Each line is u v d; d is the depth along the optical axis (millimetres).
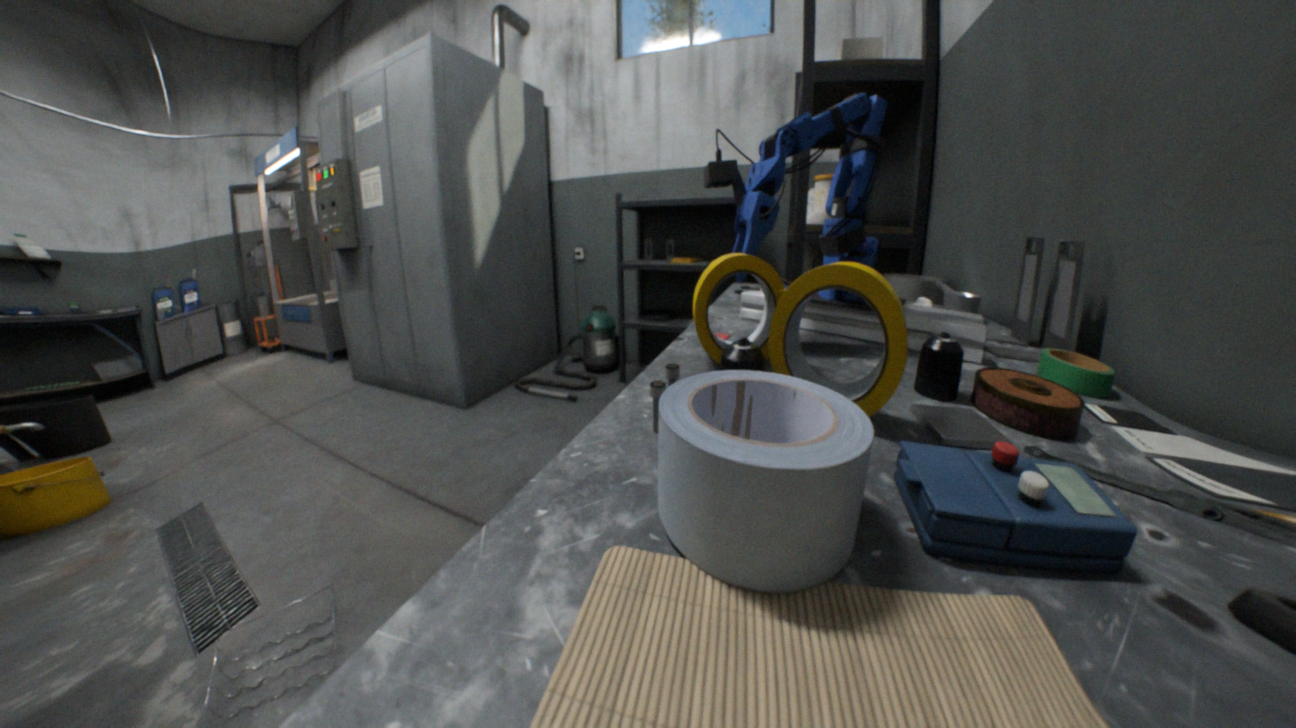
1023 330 503
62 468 1191
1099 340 374
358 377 3109
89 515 1178
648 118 2920
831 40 2303
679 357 448
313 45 4341
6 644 759
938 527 151
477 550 168
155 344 3119
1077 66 366
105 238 2582
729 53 2575
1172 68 247
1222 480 160
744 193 481
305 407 2584
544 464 1944
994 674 100
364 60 3978
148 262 2943
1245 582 106
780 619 132
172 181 3088
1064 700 81
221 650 758
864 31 1939
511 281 2939
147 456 1675
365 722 95
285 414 2455
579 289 3561
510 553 167
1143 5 268
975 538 145
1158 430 223
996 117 648
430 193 2238
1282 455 188
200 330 3567
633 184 3106
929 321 447
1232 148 214
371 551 1331
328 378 3208
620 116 3002
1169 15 251
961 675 103
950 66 860
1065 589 122
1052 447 229
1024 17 486
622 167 3105
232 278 4205
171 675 683
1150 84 263
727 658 120
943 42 890
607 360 3225
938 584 141
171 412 2353
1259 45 212
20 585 906
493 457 2003
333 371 3401
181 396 2712
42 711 631
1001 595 127
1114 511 124
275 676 810
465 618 135
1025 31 493
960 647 112
